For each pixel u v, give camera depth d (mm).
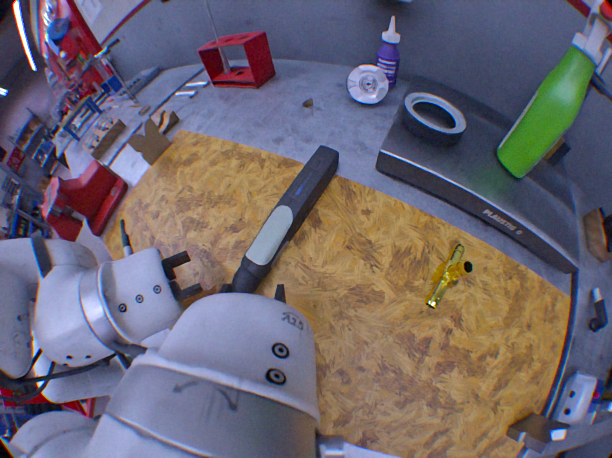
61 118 1010
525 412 101
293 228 215
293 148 281
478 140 209
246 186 263
